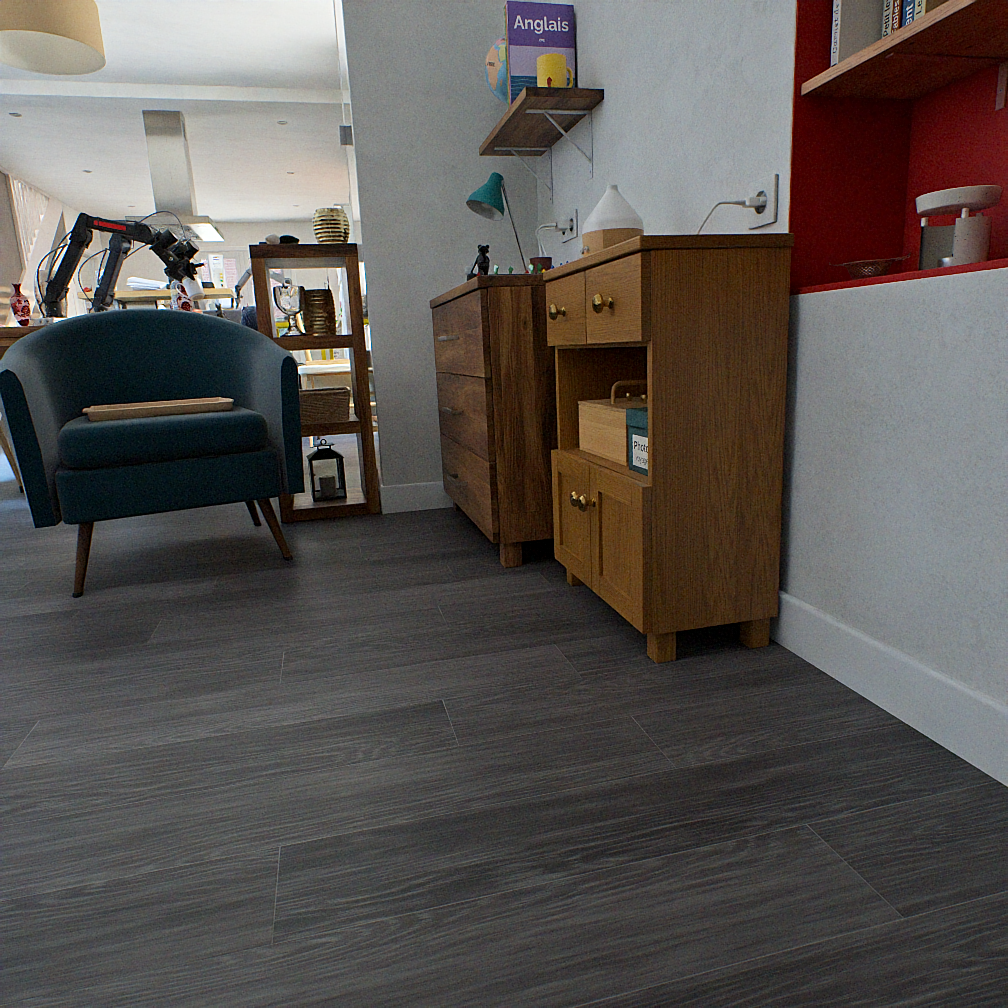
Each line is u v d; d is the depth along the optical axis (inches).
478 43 94.76
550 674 50.49
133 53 183.01
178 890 31.55
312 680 51.39
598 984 25.91
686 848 32.59
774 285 47.39
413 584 71.52
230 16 165.91
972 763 37.73
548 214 96.66
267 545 89.28
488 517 75.13
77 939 29.12
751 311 47.37
